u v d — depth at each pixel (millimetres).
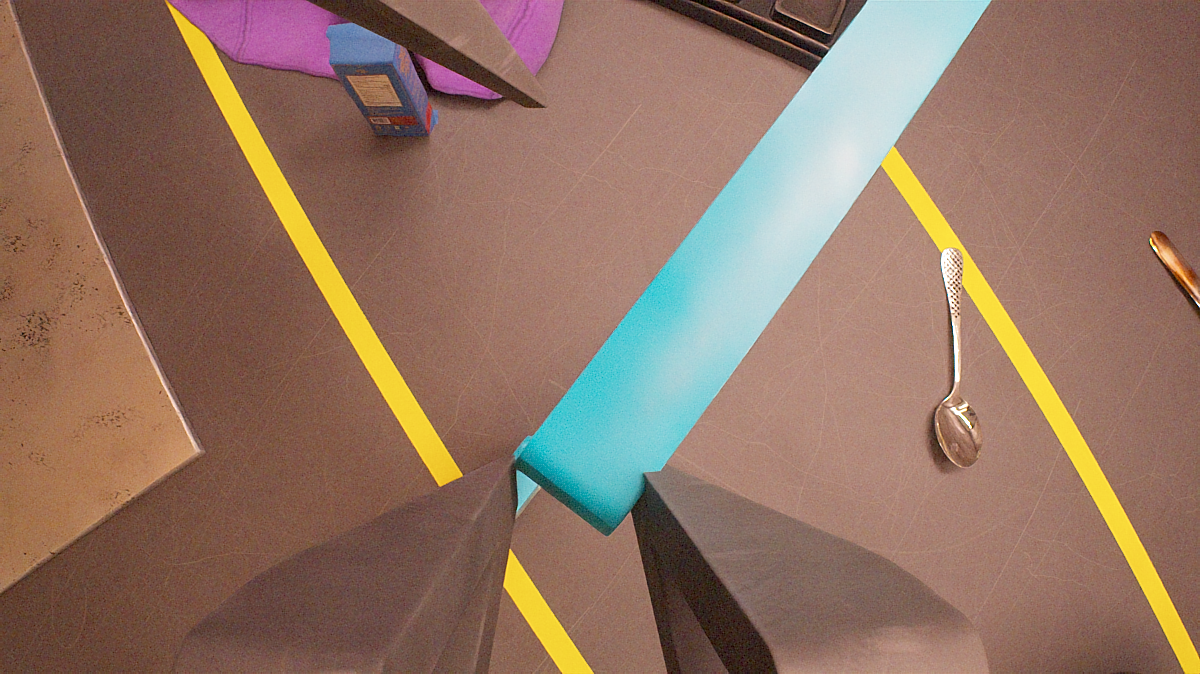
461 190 507
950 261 503
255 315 495
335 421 487
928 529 481
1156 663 469
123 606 469
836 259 504
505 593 474
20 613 466
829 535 97
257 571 474
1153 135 520
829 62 143
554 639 471
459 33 129
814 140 140
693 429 489
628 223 505
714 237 136
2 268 488
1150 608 474
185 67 519
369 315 496
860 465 487
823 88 142
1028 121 519
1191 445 489
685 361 133
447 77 499
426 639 83
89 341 482
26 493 468
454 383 491
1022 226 508
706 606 93
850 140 140
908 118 141
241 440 485
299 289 498
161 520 477
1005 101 520
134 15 524
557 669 468
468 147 511
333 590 82
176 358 491
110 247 501
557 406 131
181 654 67
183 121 513
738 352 133
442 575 90
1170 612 473
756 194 138
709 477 485
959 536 481
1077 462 487
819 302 500
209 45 521
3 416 474
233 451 484
